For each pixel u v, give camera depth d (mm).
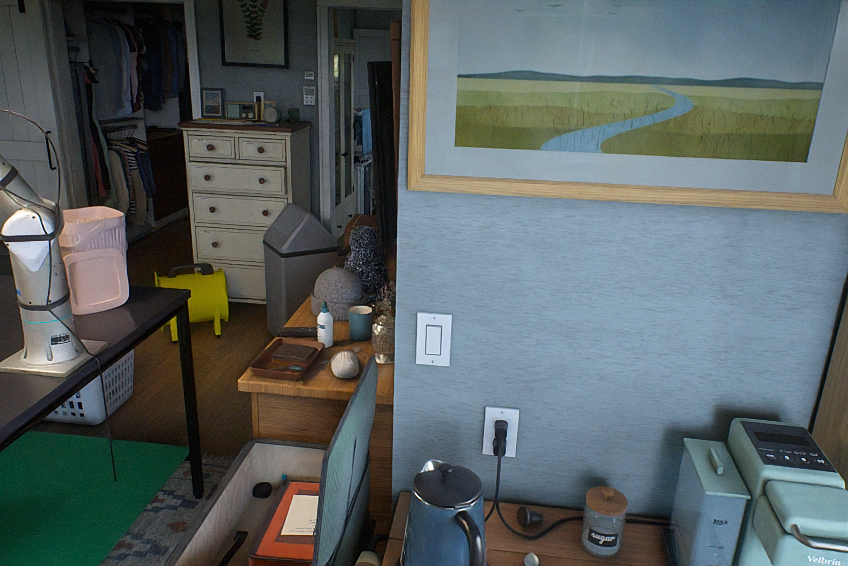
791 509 972
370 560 1323
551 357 1333
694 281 1249
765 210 1193
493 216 1256
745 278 1236
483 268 1291
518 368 1349
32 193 1796
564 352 1326
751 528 1090
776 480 1053
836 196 1152
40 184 4893
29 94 4683
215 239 4432
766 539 1017
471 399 1385
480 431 1406
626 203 1218
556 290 1287
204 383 3657
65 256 2135
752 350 1279
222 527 1664
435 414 1406
